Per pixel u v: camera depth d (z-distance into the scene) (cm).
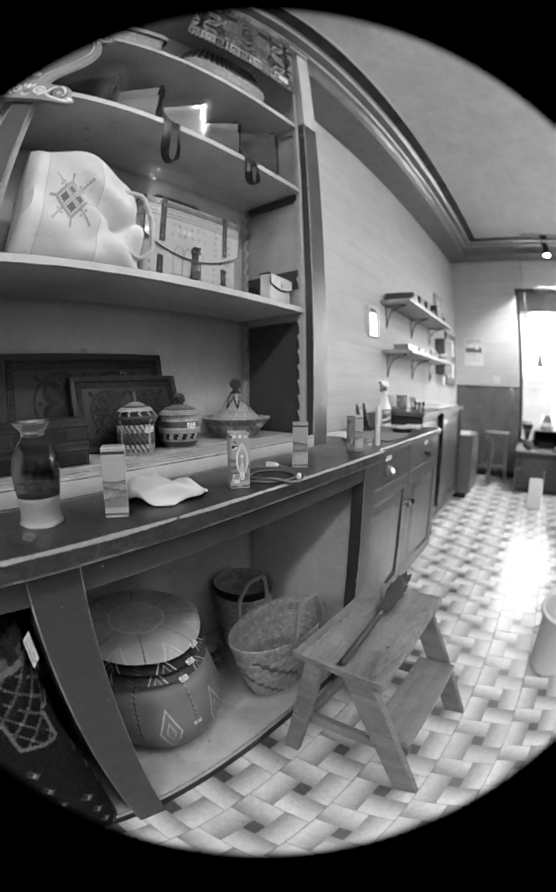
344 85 143.1
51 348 86.6
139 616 86.3
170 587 121.7
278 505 81.9
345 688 112.7
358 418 114.9
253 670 95.8
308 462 99.6
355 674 69.5
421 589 179.7
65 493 63.3
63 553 42.6
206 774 70.7
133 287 82.9
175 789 60.1
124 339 103.4
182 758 72.3
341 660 72.9
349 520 122.0
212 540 67.6
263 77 118.9
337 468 93.9
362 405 223.5
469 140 176.3
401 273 271.5
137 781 51.6
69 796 35.0
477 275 397.9
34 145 66.1
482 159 196.0
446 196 271.1
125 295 89.7
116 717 50.2
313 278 119.7
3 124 39.1
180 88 84.1
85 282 74.0
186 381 122.2
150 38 59.9
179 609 91.4
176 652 74.6
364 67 125.0
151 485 65.9
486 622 139.0
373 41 97.9
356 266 211.0
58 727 40.6
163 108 73.3
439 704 95.4
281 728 94.5
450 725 83.6
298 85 108.7
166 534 55.4
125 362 102.7
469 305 411.9
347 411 209.2
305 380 124.6
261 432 132.6
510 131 145.3
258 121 108.4
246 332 138.9
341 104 152.3
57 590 44.4
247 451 73.6
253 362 138.7
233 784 69.9
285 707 95.7
